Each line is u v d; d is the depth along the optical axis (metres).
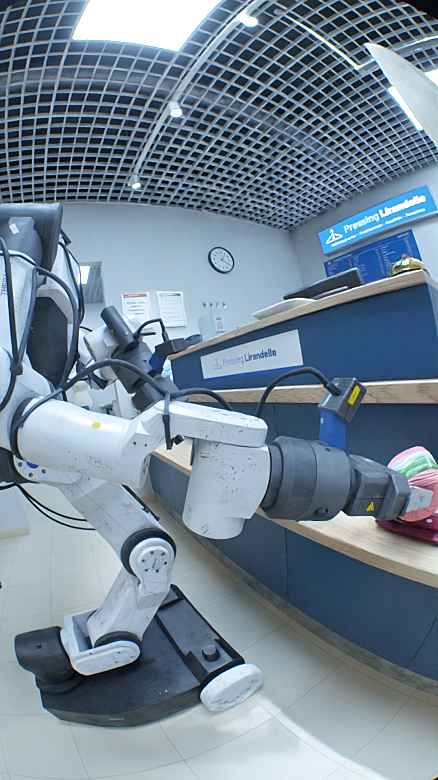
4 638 0.607
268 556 0.866
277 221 2.769
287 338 0.641
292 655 0.610
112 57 0.659
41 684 0.349
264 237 2.859
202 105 1.199
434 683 0.229
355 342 0.481
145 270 2.154
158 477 1.930
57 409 0.229
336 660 0.531
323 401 0.283
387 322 0.410
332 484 0.231
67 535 1.645
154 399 0.478
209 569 1.216
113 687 0.416
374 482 0.236
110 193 1.807
